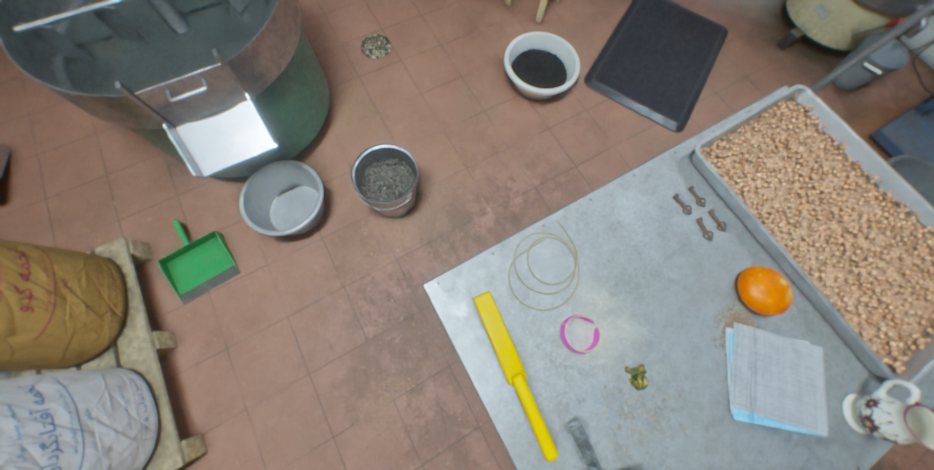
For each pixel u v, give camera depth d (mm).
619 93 1847
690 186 776
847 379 665
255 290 1425
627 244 731
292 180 1548
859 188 795
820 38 1929
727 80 1947
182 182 1562
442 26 1959
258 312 1398
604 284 700
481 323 661
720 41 2024
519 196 1635
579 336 663
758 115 846
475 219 1584
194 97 1037
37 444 826
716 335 679
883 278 719
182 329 1361
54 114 1638
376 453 1261
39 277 1009
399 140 1698
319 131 1689
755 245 747
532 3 2059
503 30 1975
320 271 1466
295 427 1273
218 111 1118
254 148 1154
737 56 2012
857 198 784
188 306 1390
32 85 1682
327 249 1499
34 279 994
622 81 1874
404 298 1449
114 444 986
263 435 1259
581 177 1688
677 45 1985
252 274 1446
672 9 2080
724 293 708
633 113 1834
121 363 1223
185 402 1279
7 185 1511
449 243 1539
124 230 1476
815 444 624
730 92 1919
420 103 1777
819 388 642
